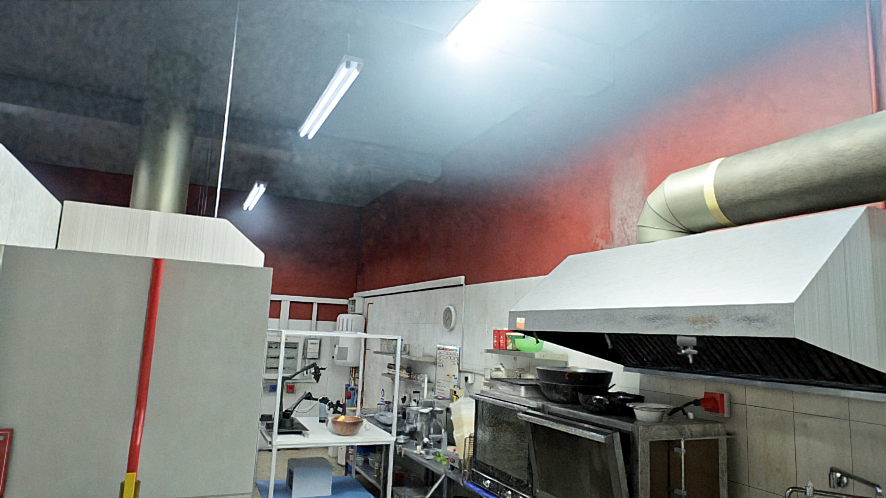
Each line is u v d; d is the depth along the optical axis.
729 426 2.991
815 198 2.166
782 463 2.716
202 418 0.974
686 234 2.763
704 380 2.956
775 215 2.365
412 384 6.966
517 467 3.755
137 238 2.722
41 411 0.880
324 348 9.289
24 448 0.866
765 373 2.652
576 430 2.739
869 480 2.375
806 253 1.913
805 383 2.494
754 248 2.154
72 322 0.910
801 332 1.720
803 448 2.634
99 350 0.921
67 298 0.911
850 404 2.472
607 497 2.982
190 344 0.979
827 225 1.988
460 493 5.574
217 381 0.991
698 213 2.620
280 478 7.095
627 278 2.615
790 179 2.203
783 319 1.745
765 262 2.019
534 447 3.222
